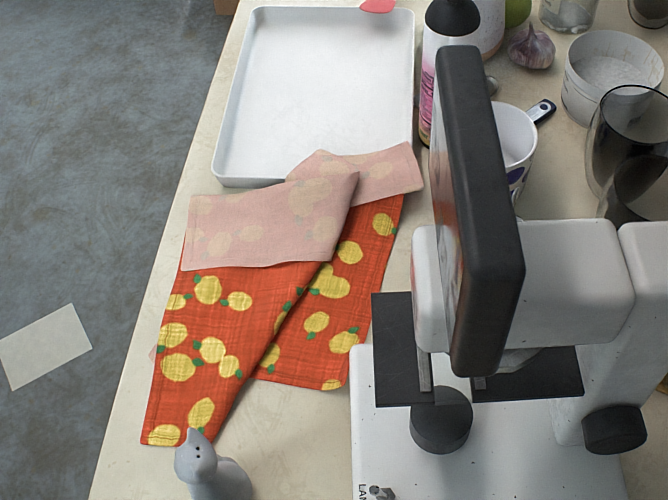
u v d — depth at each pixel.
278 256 0.690
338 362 0.625
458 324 0.289
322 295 0.668
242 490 0.533
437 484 0.516
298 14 0.898
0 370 1.547
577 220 0.383
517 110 0.700
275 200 0.713
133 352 0.633
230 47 0.885
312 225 0.699
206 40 2.234
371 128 0.796
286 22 0.905
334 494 0.559
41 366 1.555
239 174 0.756
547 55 0.833
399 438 0.539
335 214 0.697
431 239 0.374
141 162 1.925
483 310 0.271
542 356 0.460
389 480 0.518
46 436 1.456
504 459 0.527
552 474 0.519
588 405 0.464
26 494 1.378
